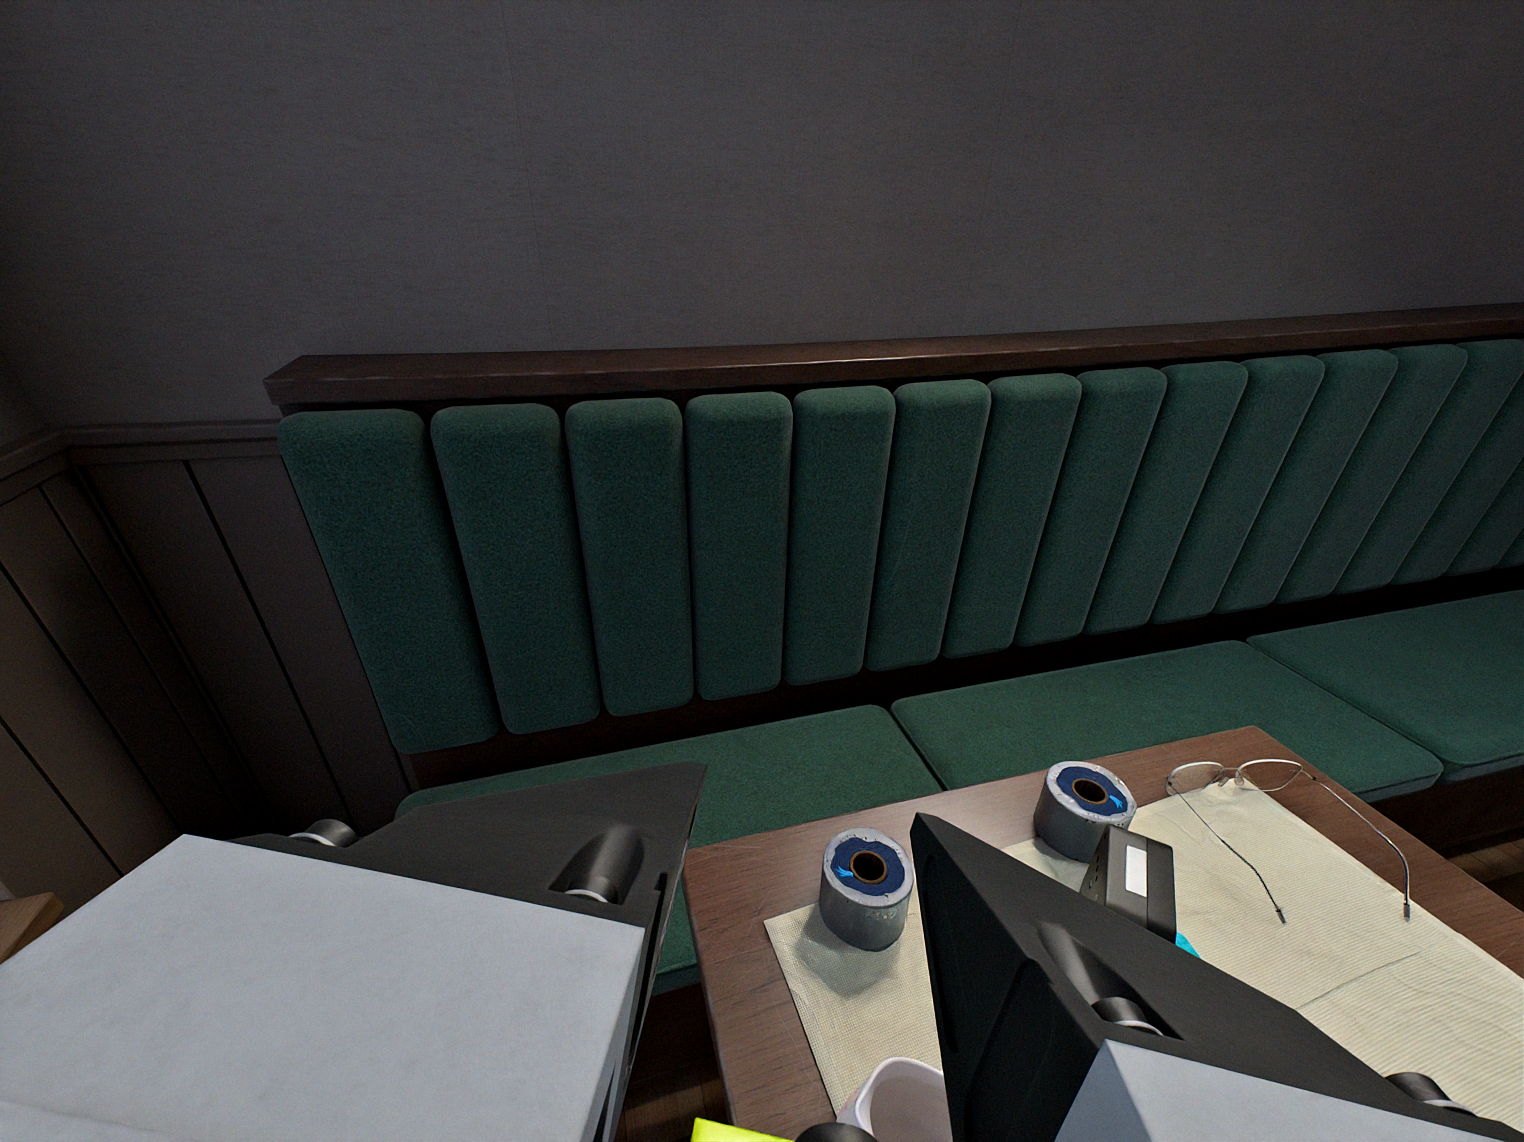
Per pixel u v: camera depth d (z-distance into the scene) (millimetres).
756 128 886
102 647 878
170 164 755
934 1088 369
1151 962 78
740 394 887
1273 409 1129
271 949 50
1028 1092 67
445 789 996
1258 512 1276
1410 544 1431
